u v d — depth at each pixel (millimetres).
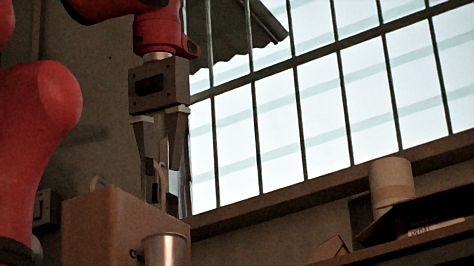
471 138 1872
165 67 1821
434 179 1952
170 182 2310
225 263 2140
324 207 2063
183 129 1807
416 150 1926
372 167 1867
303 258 2043
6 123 1270
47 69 1290
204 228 2143
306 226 2068
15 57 2779
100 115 2511
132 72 1870
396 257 1417
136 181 2363
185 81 1822
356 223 2008
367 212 2004
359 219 2008
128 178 2380
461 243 1372
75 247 1823
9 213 1243
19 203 1259
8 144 1266
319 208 2068
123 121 2460
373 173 1861
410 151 1932
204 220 2134
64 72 1305
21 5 2855
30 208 1280
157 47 1836
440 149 1899
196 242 2202
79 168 2480
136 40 1832
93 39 2633
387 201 1819
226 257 2145
